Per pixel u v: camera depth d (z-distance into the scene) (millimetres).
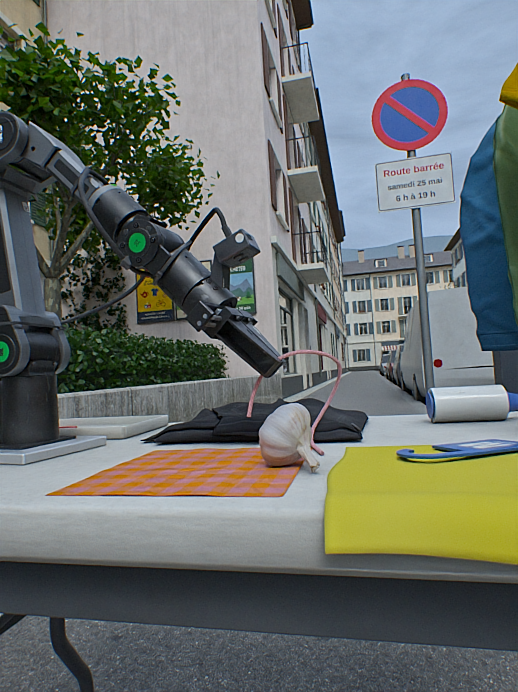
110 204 562
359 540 276
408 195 3086
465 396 660
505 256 1162
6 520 352
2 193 618
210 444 601
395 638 323
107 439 705
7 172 616
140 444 637
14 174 626
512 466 384
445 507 281
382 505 290
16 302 600
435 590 318
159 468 456
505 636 307
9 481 443
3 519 352
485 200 1208
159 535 323
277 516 305
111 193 569
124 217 557
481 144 1220
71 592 382
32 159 599
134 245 544
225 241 521
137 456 542
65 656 785
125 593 371
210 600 354
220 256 523
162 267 529
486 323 1209
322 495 333
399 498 295
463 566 278
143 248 540
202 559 315
